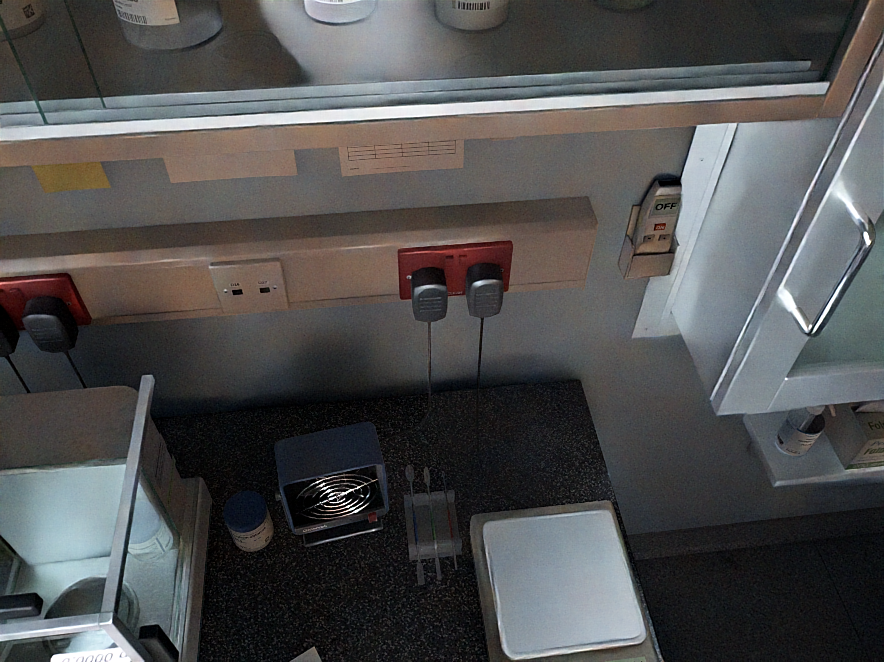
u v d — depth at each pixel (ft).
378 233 3.079
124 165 2.858
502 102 1.574
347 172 2.993
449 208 3.187
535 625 2.958
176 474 3.184
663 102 1.624
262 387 3.971
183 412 4.048
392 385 4.098
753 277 3.041
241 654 3.124
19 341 3.493
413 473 3.602
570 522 3.247
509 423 3.894
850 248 2.732
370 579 3.342
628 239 3.420
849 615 5.907
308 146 1.585
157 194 2.976
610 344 4.065
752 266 3.041
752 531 6.163
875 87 2.235
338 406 3.946
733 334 3.251
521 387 4.046
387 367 3.975
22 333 3.457
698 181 3.256
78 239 3.025
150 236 3.043
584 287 3.419
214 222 3.105
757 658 5.684
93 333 3.514
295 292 3.222
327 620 3.221
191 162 2.879
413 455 3.760
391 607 3.262
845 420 4.451
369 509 3.398
